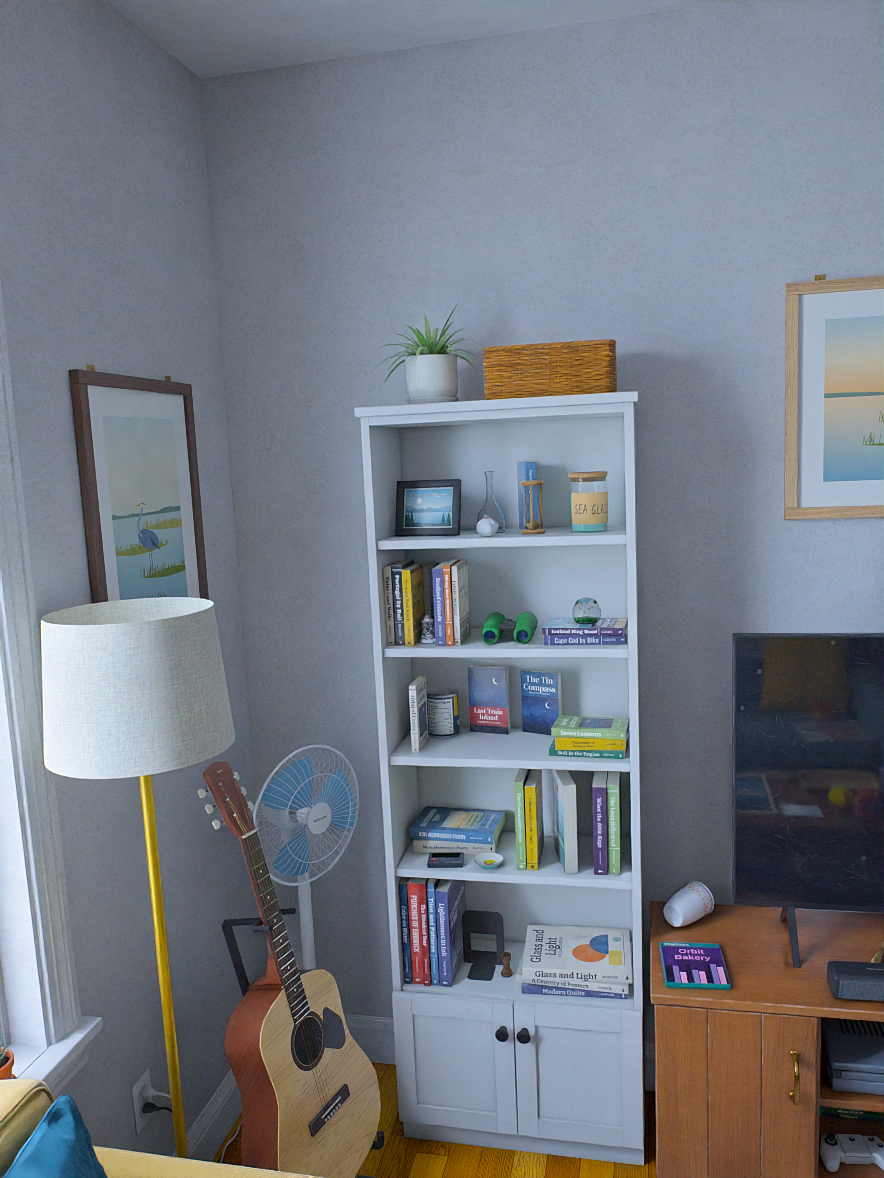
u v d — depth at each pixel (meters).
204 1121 2.339
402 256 2.370
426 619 2.260
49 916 1.748
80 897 1.863
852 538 2.238
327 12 2.088
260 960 2.710
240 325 2.491
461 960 2.463
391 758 2.264
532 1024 2.254
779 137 2.142
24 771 1.686
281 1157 1.946
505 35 2.238
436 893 2.310
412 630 2.234
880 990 1.895
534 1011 2.248
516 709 2.447
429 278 2.364
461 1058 2.318
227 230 2.459
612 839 2.207
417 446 2.399
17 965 1.737
